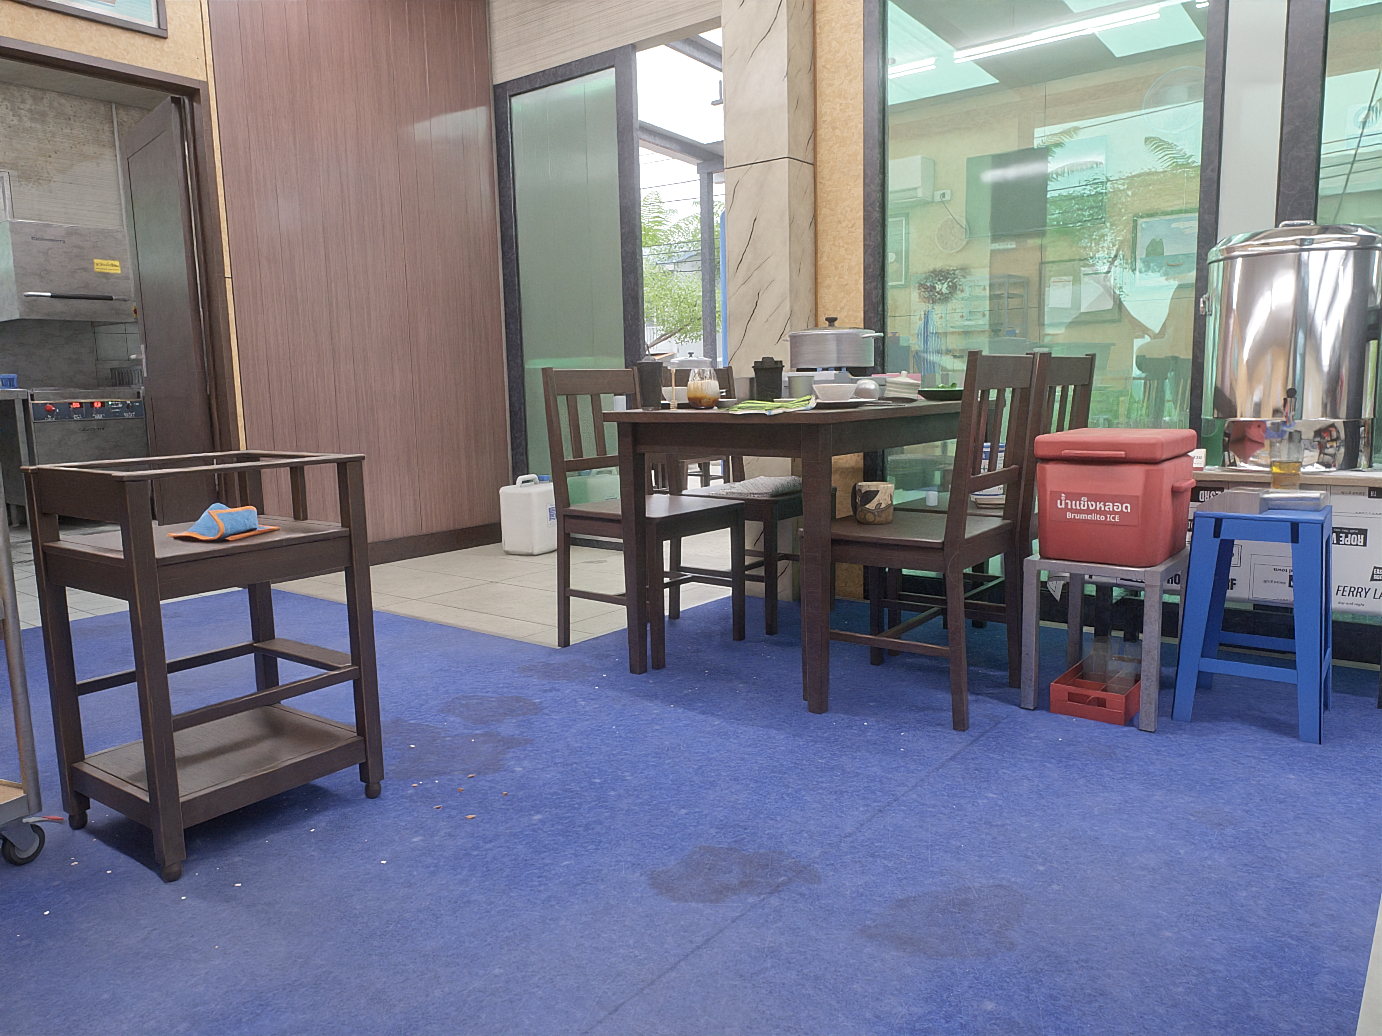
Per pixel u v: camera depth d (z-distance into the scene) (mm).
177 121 3983
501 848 1774
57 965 1441
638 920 1526
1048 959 1400
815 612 2410
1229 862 1663
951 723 2359
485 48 4971
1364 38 6327
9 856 1728
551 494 4864
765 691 2634
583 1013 1303
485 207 5038
